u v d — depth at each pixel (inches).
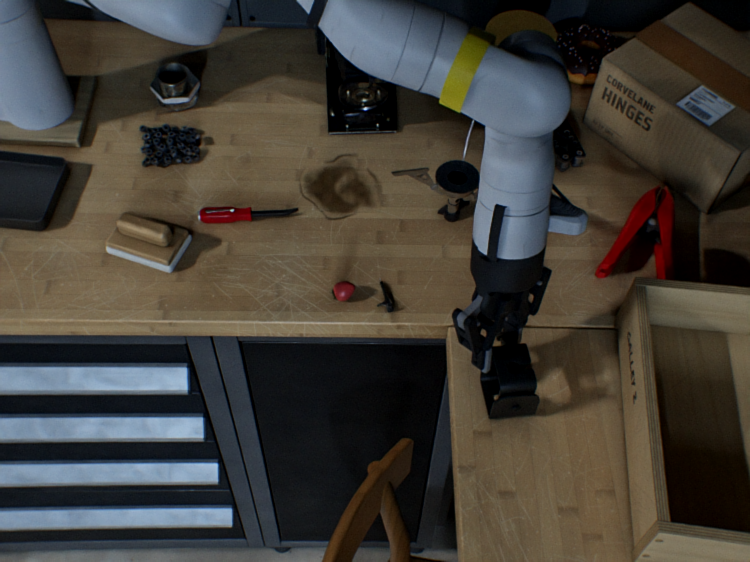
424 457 55.66
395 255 43.58
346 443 53.91
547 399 39.20
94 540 68.38
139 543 69.02
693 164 44.24
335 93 48.88
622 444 38.07
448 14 29.20
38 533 66.78
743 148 41.73
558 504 36.47
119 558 71.97
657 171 46.43
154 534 67.51
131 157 46.87
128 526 62.60
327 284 42.48
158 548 72.45
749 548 32.22
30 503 61.70
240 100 49.53
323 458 55.81
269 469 57.26
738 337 40.48
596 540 35.68
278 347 44.15
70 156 46.78
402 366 45.79
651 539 32.91
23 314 41.15
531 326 41.45
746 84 44.09
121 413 50.28
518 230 32.74
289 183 46.13
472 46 28.58
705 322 40.12
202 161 46.85
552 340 40.96
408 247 43.89
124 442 53.64
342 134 48.17
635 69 44.72
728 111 43.00
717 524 35.51
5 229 43.93
